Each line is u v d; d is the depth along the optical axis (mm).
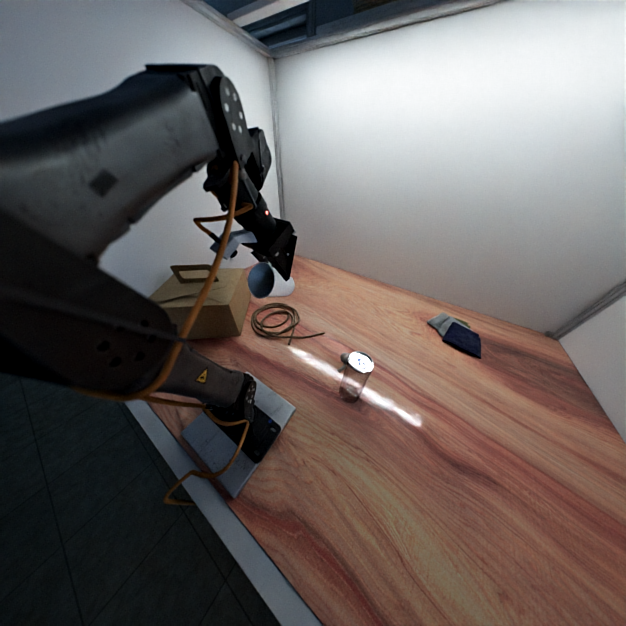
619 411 451
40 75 371
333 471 351
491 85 489
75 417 1008
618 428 440
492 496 336
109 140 104
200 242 761
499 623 239
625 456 399
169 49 499
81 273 89
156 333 126
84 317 90
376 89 608
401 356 584
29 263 74
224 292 557
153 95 127
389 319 730
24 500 760
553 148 489
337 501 319
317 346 597
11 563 643
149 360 130
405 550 282
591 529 310
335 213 914
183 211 668
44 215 83
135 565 654
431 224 724
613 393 475
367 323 703
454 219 678
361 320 715
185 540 703
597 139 450
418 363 566
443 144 593
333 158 788
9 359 88
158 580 633
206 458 343
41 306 77
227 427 344
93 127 99
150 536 706
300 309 748
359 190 799
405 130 623
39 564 645
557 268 603
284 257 359
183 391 191
